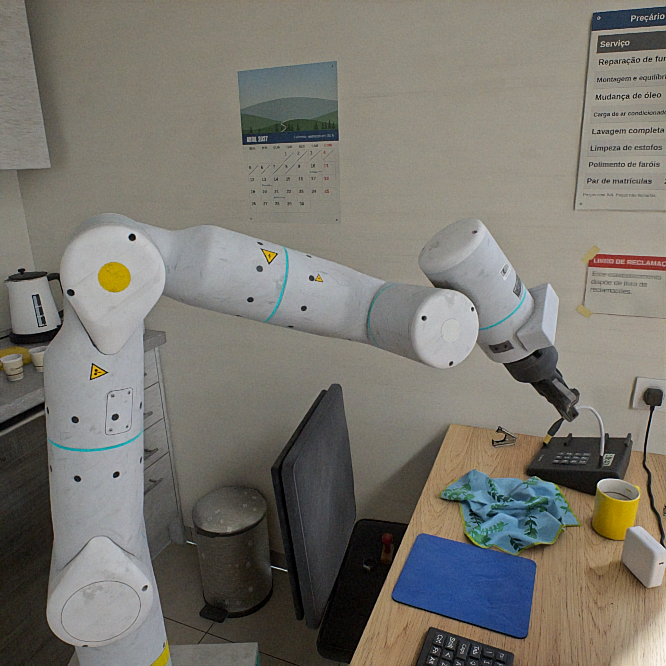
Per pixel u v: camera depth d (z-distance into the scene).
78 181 1.799
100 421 0.556
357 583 1.296
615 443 1.262
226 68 1.476
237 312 0.661
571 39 1.152
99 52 1.616
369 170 1.412
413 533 1.080
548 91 1.200
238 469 1.914
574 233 1.269
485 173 1.305
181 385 1.897
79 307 0.509
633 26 1.096
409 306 0.659
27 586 1.402
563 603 0.894
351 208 1.462
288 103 1.436
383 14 1.282
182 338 1.830
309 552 1.109
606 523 1.034
